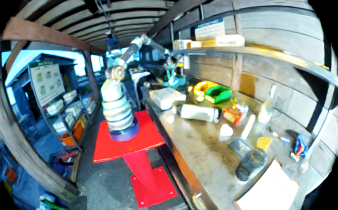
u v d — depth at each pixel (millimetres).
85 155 1300
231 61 716
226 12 514
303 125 196
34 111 2660
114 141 440
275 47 302
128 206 696
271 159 239
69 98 1449
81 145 1502
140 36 440
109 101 388
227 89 784
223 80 876
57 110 982
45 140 1443
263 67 452
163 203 746
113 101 388
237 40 429
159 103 728
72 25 947
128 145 417
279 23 180
